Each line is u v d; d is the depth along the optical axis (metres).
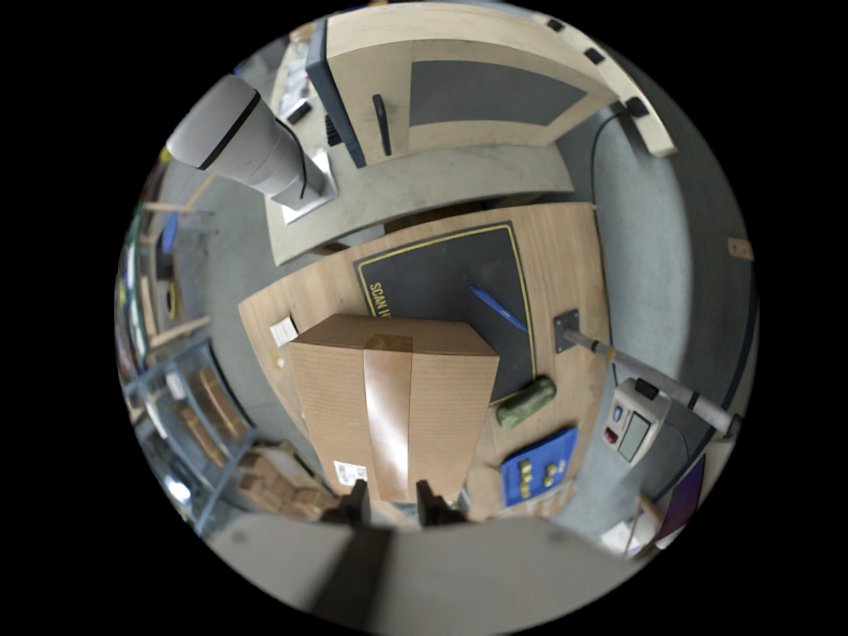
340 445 0.211
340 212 0.317
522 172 0.335
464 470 0.244
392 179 0.315
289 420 1.205
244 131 0.066
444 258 0.311
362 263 0.297
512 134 0.262
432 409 0.209
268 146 0.113
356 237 1.003
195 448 1.164
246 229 0.858
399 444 0.217
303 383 0.186
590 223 0.328
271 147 0.119
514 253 0.322
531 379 0.387
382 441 0.213
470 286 0.322
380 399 0.199
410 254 0.304
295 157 0.173
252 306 0.284
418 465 0.231
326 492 1.302
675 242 0.160
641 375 0.174
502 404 0.384
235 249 0.871
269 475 1.049
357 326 0.252
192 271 0.793
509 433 0.421
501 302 0.339
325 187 0.290
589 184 0.317
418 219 0.841
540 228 0.319
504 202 0.616
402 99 0.143
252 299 0.281
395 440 0.215
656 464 0.199
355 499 0.067
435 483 0.246
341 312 0.312
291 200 0.245
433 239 0.302
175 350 0.863
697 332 0.142
